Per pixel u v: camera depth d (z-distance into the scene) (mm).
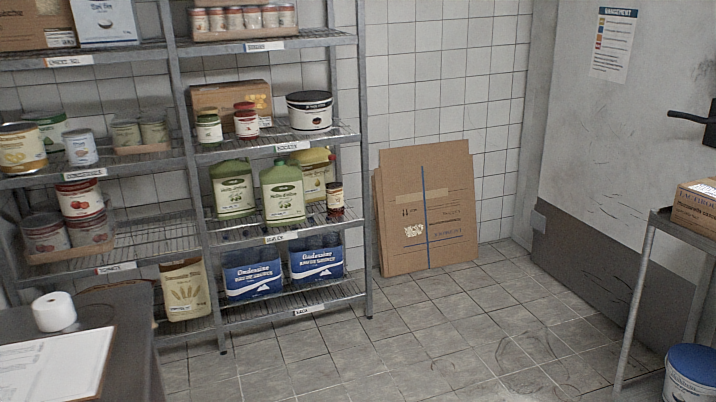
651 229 1578
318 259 2492
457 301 2669
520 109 2970
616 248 2350
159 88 2295
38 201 2298
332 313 2612
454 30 2659
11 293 1939
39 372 987
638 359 2226
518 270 2926
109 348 1046
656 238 2134
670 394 1764
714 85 1799
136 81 2254
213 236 2631
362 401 2060
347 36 2009
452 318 2538
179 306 2288
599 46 2256
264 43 1916
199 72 2326
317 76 2510
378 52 2568
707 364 1721
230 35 1950
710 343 2062
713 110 1802
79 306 1195
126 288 1259
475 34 2706
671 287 2101
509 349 2314
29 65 1697
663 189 2064
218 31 1931
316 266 2504
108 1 1853
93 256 2467
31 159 1840
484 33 2721
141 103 2292
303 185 2249
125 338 1079
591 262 2519
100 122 2265
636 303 1683
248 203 2365
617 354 2259
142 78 2257
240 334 2482
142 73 2250
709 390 1651
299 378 2192
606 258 2419
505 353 2291
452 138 2890
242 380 2193
